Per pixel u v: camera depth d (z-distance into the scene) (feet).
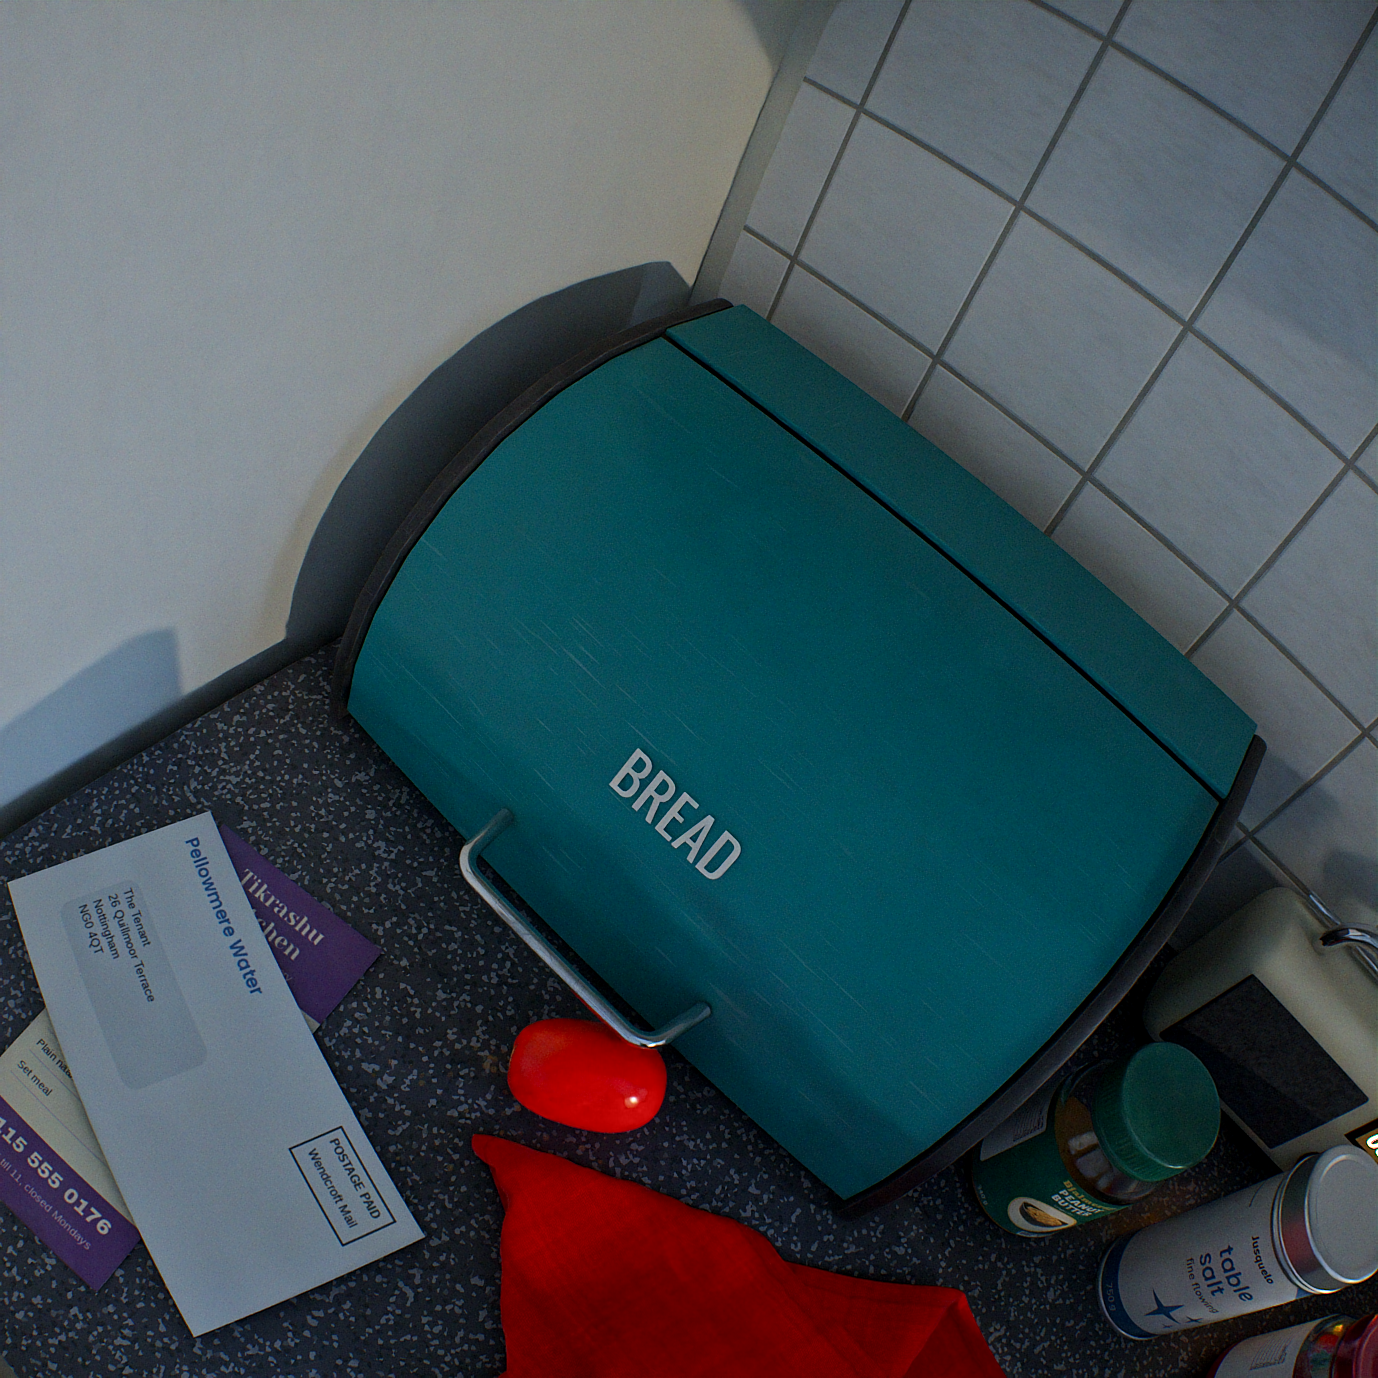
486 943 1.518
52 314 0.929
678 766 1.352
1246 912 1.569
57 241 0.868
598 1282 1.212
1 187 0.761
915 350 1.722
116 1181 1.089
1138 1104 1.219
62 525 1.154
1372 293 1.156
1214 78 1.150
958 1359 1.278
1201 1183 1.584
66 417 1.046
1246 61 1.103
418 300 1.421
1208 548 1.532
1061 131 1.351
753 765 1.324
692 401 1.519
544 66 1.236
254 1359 1.019
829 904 1.287
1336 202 1.127
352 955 1.429
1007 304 1.567
